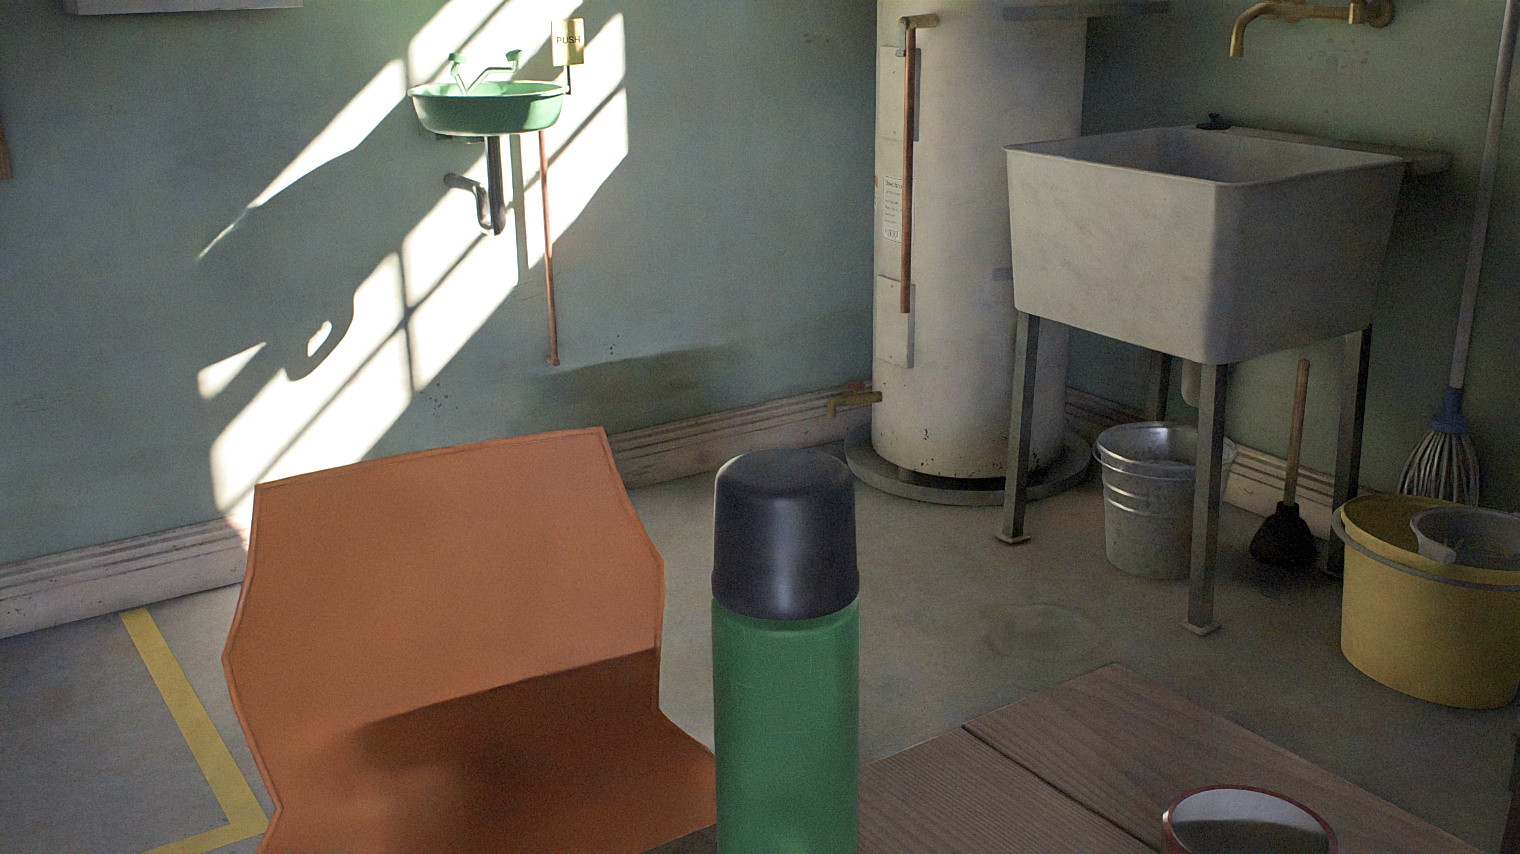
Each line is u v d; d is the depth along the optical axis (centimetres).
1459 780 224.6
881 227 335.2
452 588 139.2
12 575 274.1
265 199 283.9
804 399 370.2
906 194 310.8
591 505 142.7
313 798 132.9
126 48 263.3
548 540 142.2
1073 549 309.8
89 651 270.1
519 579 141.9
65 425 274.3
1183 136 312.8
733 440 359.3
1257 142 297.3
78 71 260.0
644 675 147.0
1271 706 246.6
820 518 69.1
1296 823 72.9
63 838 213.9
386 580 135.9
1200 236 251.2
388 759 137.5
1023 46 307.1
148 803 222.4
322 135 286.8
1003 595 288.8
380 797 136.4
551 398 330.7
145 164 270.2
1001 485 345.1
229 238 282.1
